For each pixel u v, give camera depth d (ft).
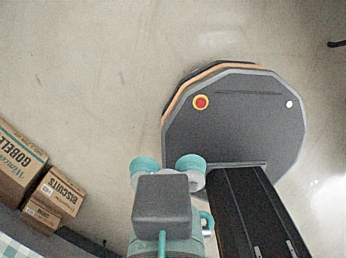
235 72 1.696
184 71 2.509
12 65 2.369
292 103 1.829
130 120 2.842
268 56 2.387
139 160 0.611
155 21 2.203
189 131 1.981
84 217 3.977
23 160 2.676
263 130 1.981
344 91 2.579
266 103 1.834
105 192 3.558
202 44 2.340
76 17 2.132
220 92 1.782
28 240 3.243
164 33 2.276
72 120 2.831
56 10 2.064
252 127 1.963
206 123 1.940
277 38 2.263
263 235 1.330
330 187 3.691
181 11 2.145
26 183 2.477
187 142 2.043
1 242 1.210
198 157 0.610
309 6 2.010
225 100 1.824
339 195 3.878
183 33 2.276
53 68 2.438
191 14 2.162
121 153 3.120
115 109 2.757
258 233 1.353
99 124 2.869
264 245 1.249
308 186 3.612
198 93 1.792
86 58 2.398
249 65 1.914
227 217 1.541
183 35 2.288
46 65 2.411
